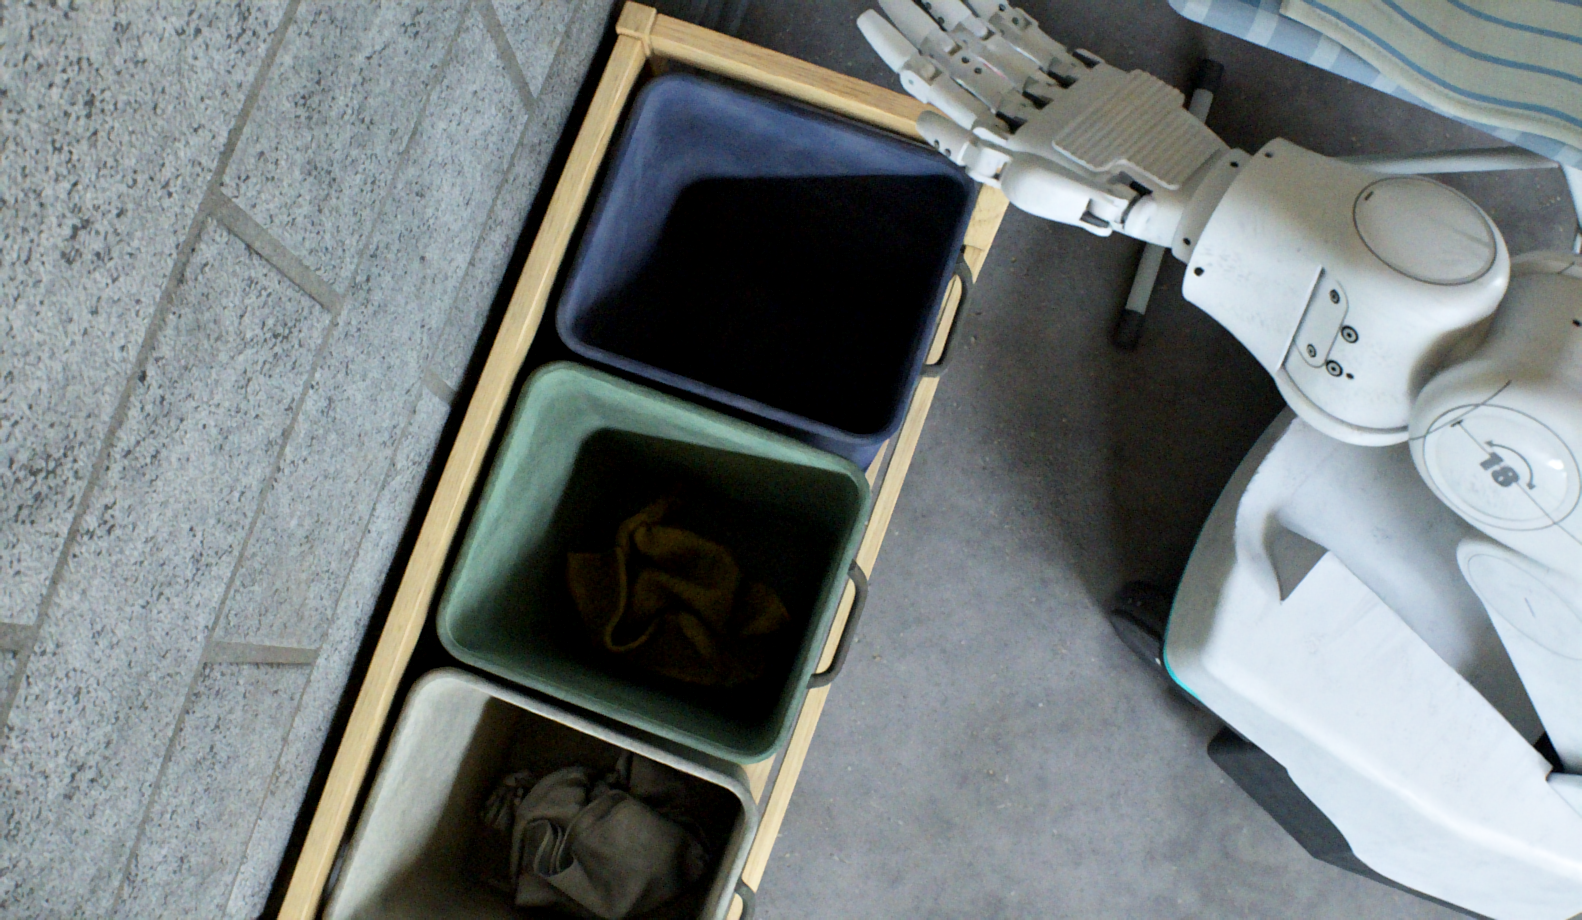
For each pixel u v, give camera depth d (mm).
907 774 1792
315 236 868
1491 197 1885
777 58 1292
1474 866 1492
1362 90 1905
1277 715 1437
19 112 547
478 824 1669
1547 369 570
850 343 1754
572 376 1295
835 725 1800
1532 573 1149
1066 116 674
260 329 839
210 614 906
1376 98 1903
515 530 1383
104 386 687
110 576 756
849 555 1254
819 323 1757
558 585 1654
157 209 679
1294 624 1437
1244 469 1567
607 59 1359
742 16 1904
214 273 759
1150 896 1770
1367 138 1896
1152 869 1774
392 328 1058
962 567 1825
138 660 823
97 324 661
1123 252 1876
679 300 1760
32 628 695
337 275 922
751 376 1749
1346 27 1001
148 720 862
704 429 1321
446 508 1241
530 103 1189
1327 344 620
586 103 1344
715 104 1341
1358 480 1534
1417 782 1415
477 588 1320
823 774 1793
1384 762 1418
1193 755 1792
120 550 758
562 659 1561
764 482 1497
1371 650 1433
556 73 1222
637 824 1523
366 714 1219
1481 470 593
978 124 683
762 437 1269
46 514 672
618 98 1291
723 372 1750
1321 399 640
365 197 922
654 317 1662
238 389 838
